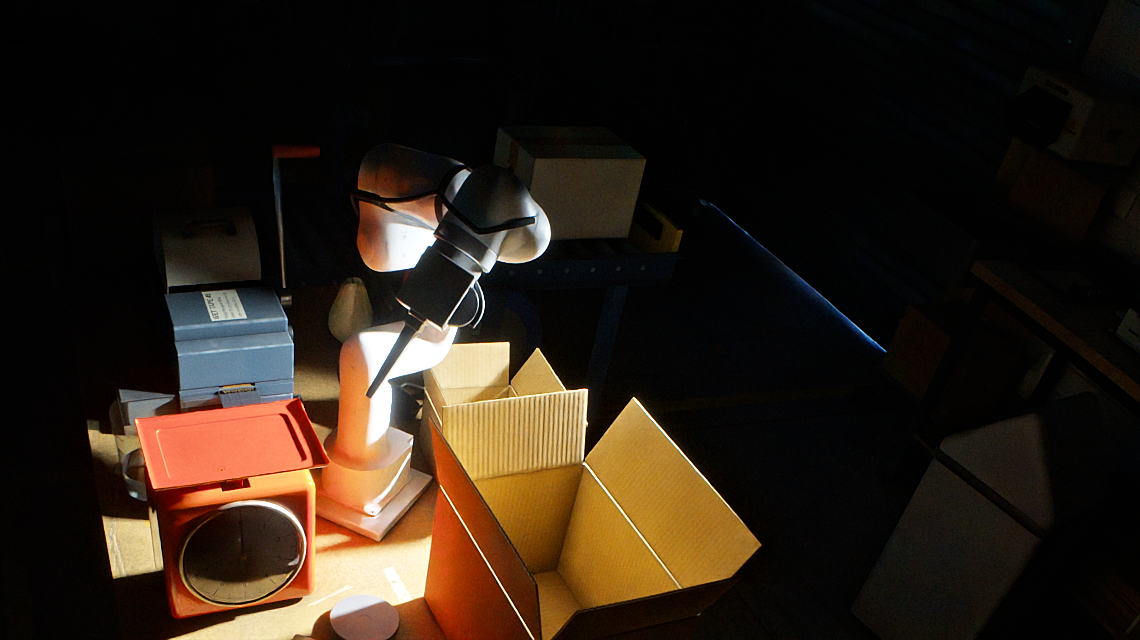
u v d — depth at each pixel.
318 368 1.884
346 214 2.483
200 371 1.628
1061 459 2.292
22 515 2.764
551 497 1.436
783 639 2.822
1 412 3.086
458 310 1.092
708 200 5.162
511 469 1.366
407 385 1.882
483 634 1.289
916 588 2.689
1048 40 3.122
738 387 3.793
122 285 2.033
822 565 3.086
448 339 1.458
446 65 6.315
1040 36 3.147
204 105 4.185
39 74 5.413
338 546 1.538
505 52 6.103
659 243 2.551
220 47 4.129
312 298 2.074
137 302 1.979
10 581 2.578
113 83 5.398
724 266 4.589
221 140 3.905
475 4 6.017
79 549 2.699
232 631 1.386
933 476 2.529
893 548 2.715
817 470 3.463
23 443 2.990
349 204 2.492
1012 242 2.962
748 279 4.525
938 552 2.590
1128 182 3.038
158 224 1.700
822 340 4.193
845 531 3.231
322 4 5.755
